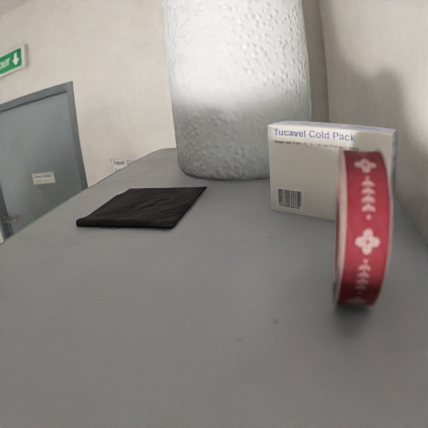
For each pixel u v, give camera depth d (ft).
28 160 5.918
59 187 5.961
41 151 5.755
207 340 0.652
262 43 1.433
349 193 0.534
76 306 0.787
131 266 0.968
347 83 2.409
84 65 4.643
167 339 0.663
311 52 3.859
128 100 4.725
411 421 0.377
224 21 1.386
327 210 1.134
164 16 1.619
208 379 0.551
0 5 4.069
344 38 2.225
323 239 1.015
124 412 0.482
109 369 0.582
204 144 1.685
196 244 1.070
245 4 1.345
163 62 4.378
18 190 6.289
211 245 1.054
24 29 4.573
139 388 0.536
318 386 0.501
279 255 0.953
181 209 1.328
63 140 5.542
